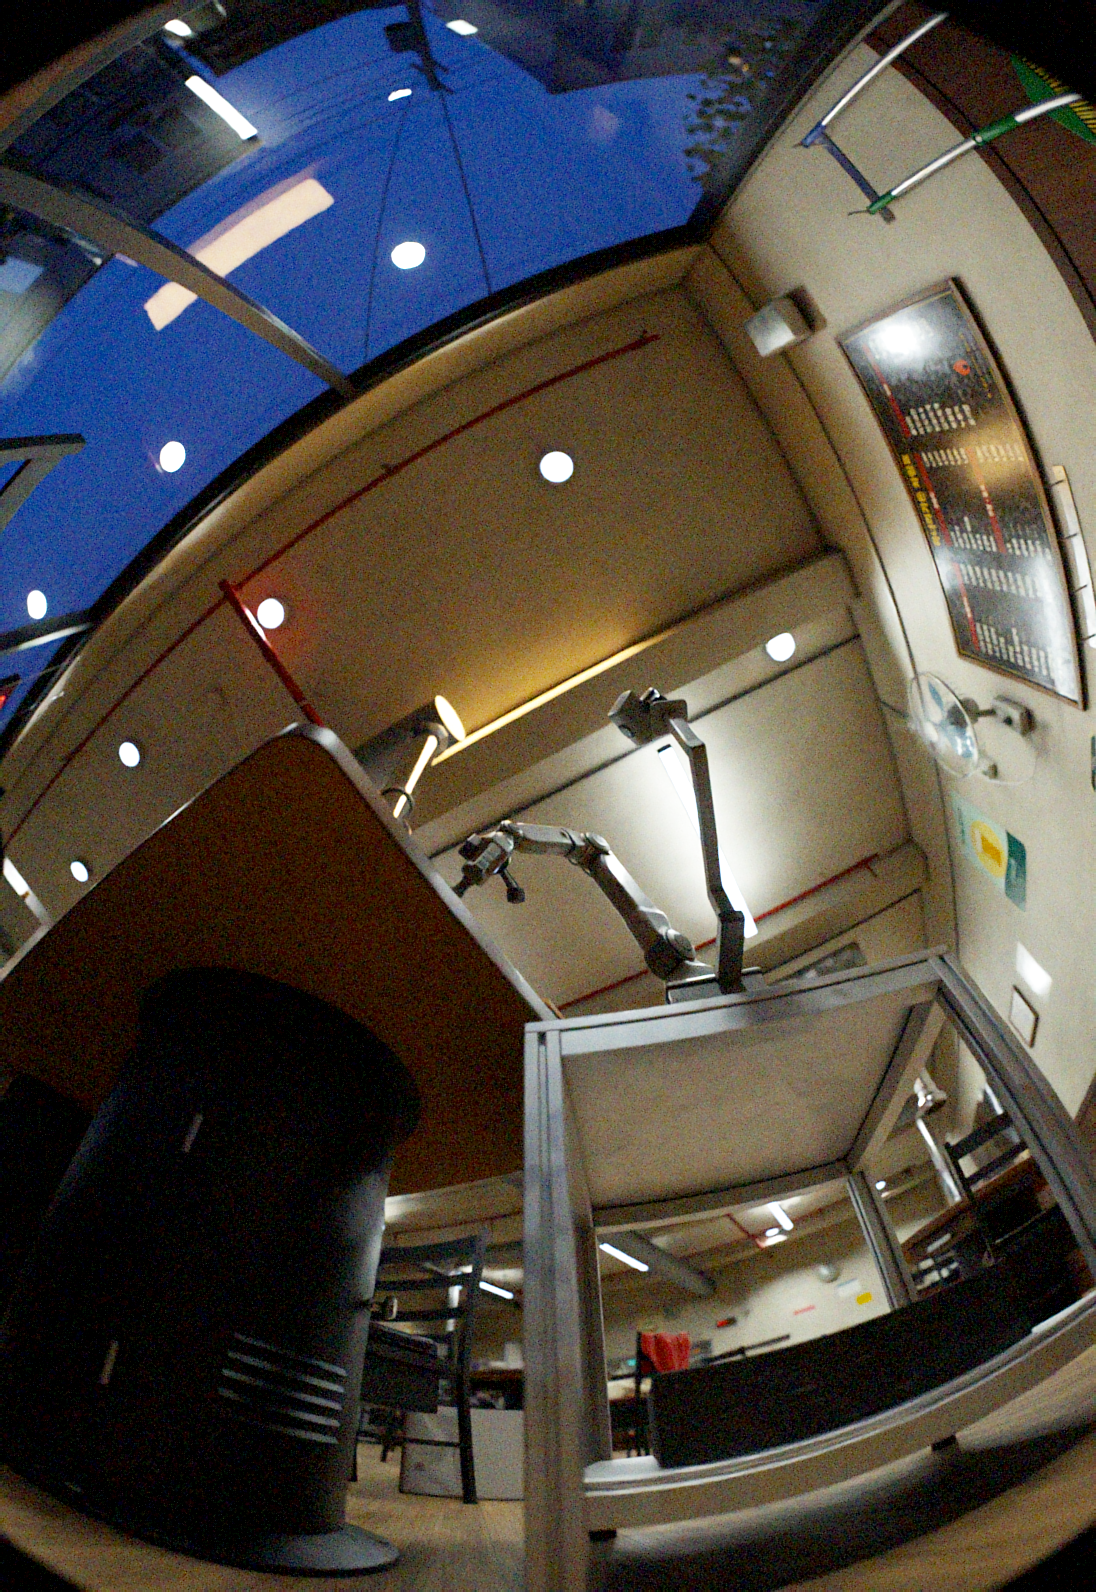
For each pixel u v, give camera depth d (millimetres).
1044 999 1862
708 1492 160
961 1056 3313
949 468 1163
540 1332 307
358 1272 476
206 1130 469
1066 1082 1723
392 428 2060
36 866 3044
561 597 2433
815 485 2030
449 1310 1081
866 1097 717
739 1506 142
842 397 1428
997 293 545
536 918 3206
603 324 1846
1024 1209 1223
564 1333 305
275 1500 169
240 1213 412
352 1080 655
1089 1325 142
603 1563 181
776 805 2909
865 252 791
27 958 669
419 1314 1105
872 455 1507
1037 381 642
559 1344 296
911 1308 291
